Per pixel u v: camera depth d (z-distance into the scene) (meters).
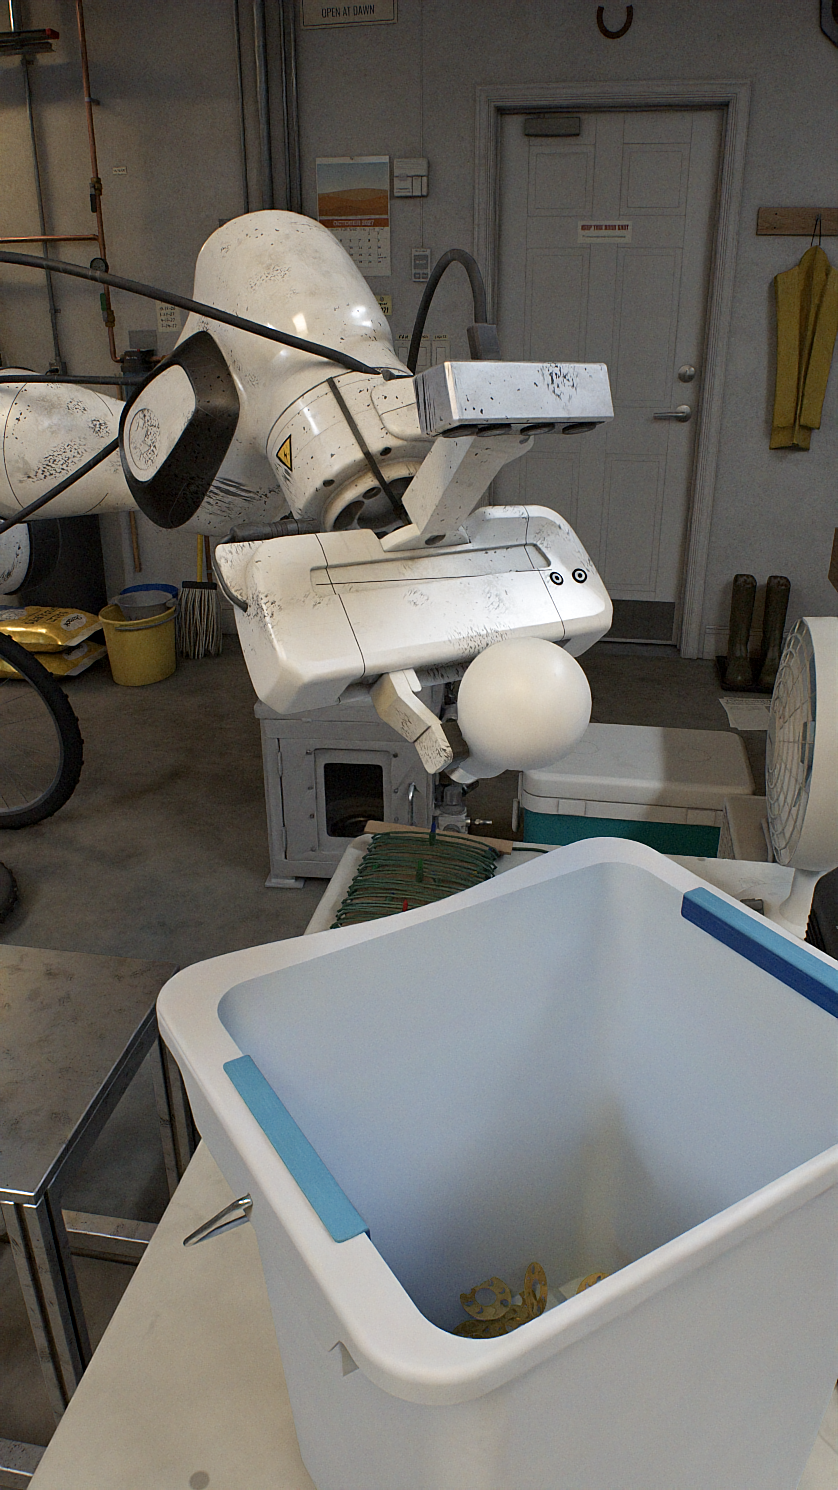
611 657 4.356
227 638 4.619
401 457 0.509
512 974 0.649
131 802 3.151
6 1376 1.466
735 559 4.165
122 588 4.705
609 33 3.526
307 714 2.501
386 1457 0.456
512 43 3.599
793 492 4.024
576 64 3.589
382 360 0.519
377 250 3.947
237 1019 0.552
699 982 0.627
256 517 0.603
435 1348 0.356
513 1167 0.697
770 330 3.814
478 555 0.529
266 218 0.541
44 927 2.533
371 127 3.787
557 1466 0.417
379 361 0.517
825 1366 0.537
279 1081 0.579
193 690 4.025
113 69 3.861
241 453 0.558
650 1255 0.390
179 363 0.550
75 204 4.082
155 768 3.373
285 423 0.516
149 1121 1.938
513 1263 0.724
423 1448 0.403
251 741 3.570
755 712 3.786
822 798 0.973
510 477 4.312
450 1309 0.703
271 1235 0.428
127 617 4.118
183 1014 0.524
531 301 4.033
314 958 0.569
